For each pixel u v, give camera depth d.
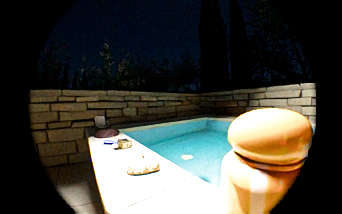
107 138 0.805
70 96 1.453
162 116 2.264
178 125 1.547
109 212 0.227
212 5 5.392
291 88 1.528
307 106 1.408
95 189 0.995
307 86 1.350
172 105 2.410
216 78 5.437
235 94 2.234
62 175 1.146
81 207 0.749
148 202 0.258
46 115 1.274
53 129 1.328
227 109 2.358
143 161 0.393
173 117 2.491
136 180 0.344
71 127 1.448
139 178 0.355
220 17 5.484
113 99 1.766
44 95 1.255
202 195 0.275
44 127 1.257
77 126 1.485
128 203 0.254
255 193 0.106
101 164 0.438
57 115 1.353
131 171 0.369
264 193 0.100
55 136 1.328
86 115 1.558
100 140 0.757
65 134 1.398
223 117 1.751
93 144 0.674
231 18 6.240
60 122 1.372
